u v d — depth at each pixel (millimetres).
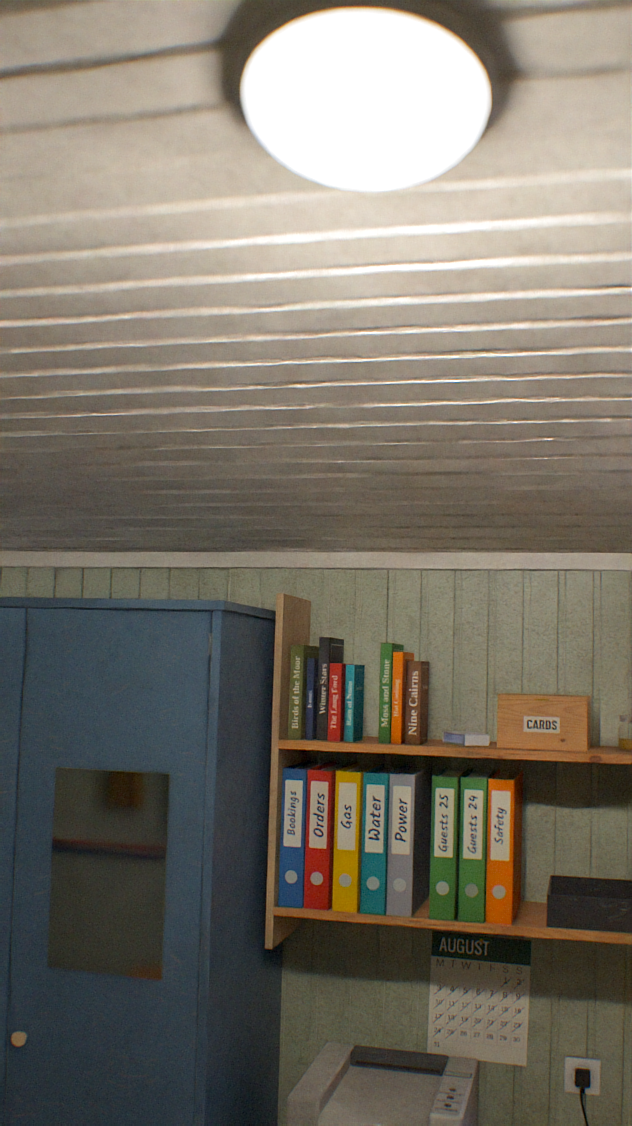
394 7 962
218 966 2196
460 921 2335
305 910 2416
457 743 2458
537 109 1111
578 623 2601
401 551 2712
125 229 1390
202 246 1420
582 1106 2457
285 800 2456
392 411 1888
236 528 2630
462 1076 2360
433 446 2030
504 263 1405
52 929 2225
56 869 2237
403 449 2055
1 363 1810
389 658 2461
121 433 2080
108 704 2250
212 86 1115
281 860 2444
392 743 2428
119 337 1689
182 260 1455
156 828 2192
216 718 2189
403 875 2374
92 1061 2179
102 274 1505
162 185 1291
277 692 2494
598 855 2535
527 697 2402
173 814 2191
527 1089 2518
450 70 1002
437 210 1301
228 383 1826
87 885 2216
